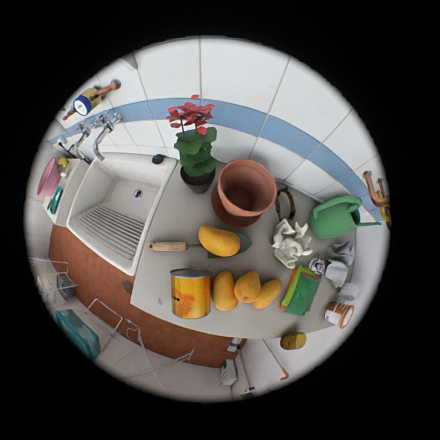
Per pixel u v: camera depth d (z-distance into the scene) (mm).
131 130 324
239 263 339
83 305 965
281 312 298
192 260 341
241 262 340
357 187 193
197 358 903
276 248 346
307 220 367
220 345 964
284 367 314
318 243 348
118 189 703
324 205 235
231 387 475
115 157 474
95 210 568
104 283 1101
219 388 468
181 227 361
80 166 527
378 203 94
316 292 306
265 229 360
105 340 672
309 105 113
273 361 444
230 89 154
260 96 149
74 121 214
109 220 539
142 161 460
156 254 343
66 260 1120
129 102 201
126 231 517
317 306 290
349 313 158
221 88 156
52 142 316
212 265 338
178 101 206
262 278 328
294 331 272
